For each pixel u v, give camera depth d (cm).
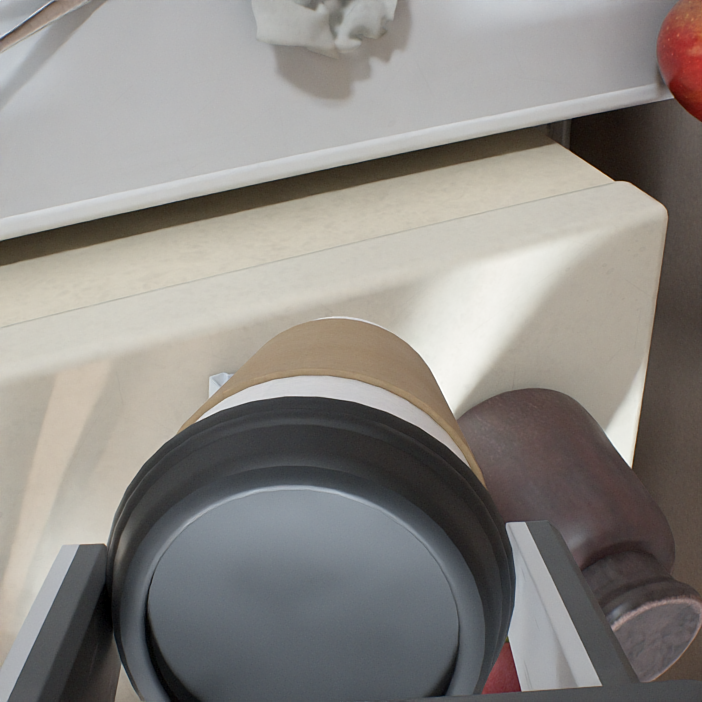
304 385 16.5
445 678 15.1
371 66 43.8
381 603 14.8
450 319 42.6
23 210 41.5
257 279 40.6
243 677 15.3
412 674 15.1
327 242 43.7
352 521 14.5
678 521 94.6
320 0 40.3
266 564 14.8
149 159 42.4
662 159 82.8
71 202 42.1
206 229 45.4
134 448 40.2
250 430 14.8
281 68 42.3
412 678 15.1
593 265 44.0
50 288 41.9
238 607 15.0
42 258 44.1
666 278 86.7
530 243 42.3
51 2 37.0
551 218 43.5
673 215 83.4
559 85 47.8
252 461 14.3
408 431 15.1
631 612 37.6
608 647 13.3
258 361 19.3
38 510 40.1
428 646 15.0
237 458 14.4
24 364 36.8
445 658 15.0
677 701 10.5
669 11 46.4
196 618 15.2
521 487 41.8
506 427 44.0
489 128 47.6
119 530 15.6
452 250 41.7
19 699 12.7
